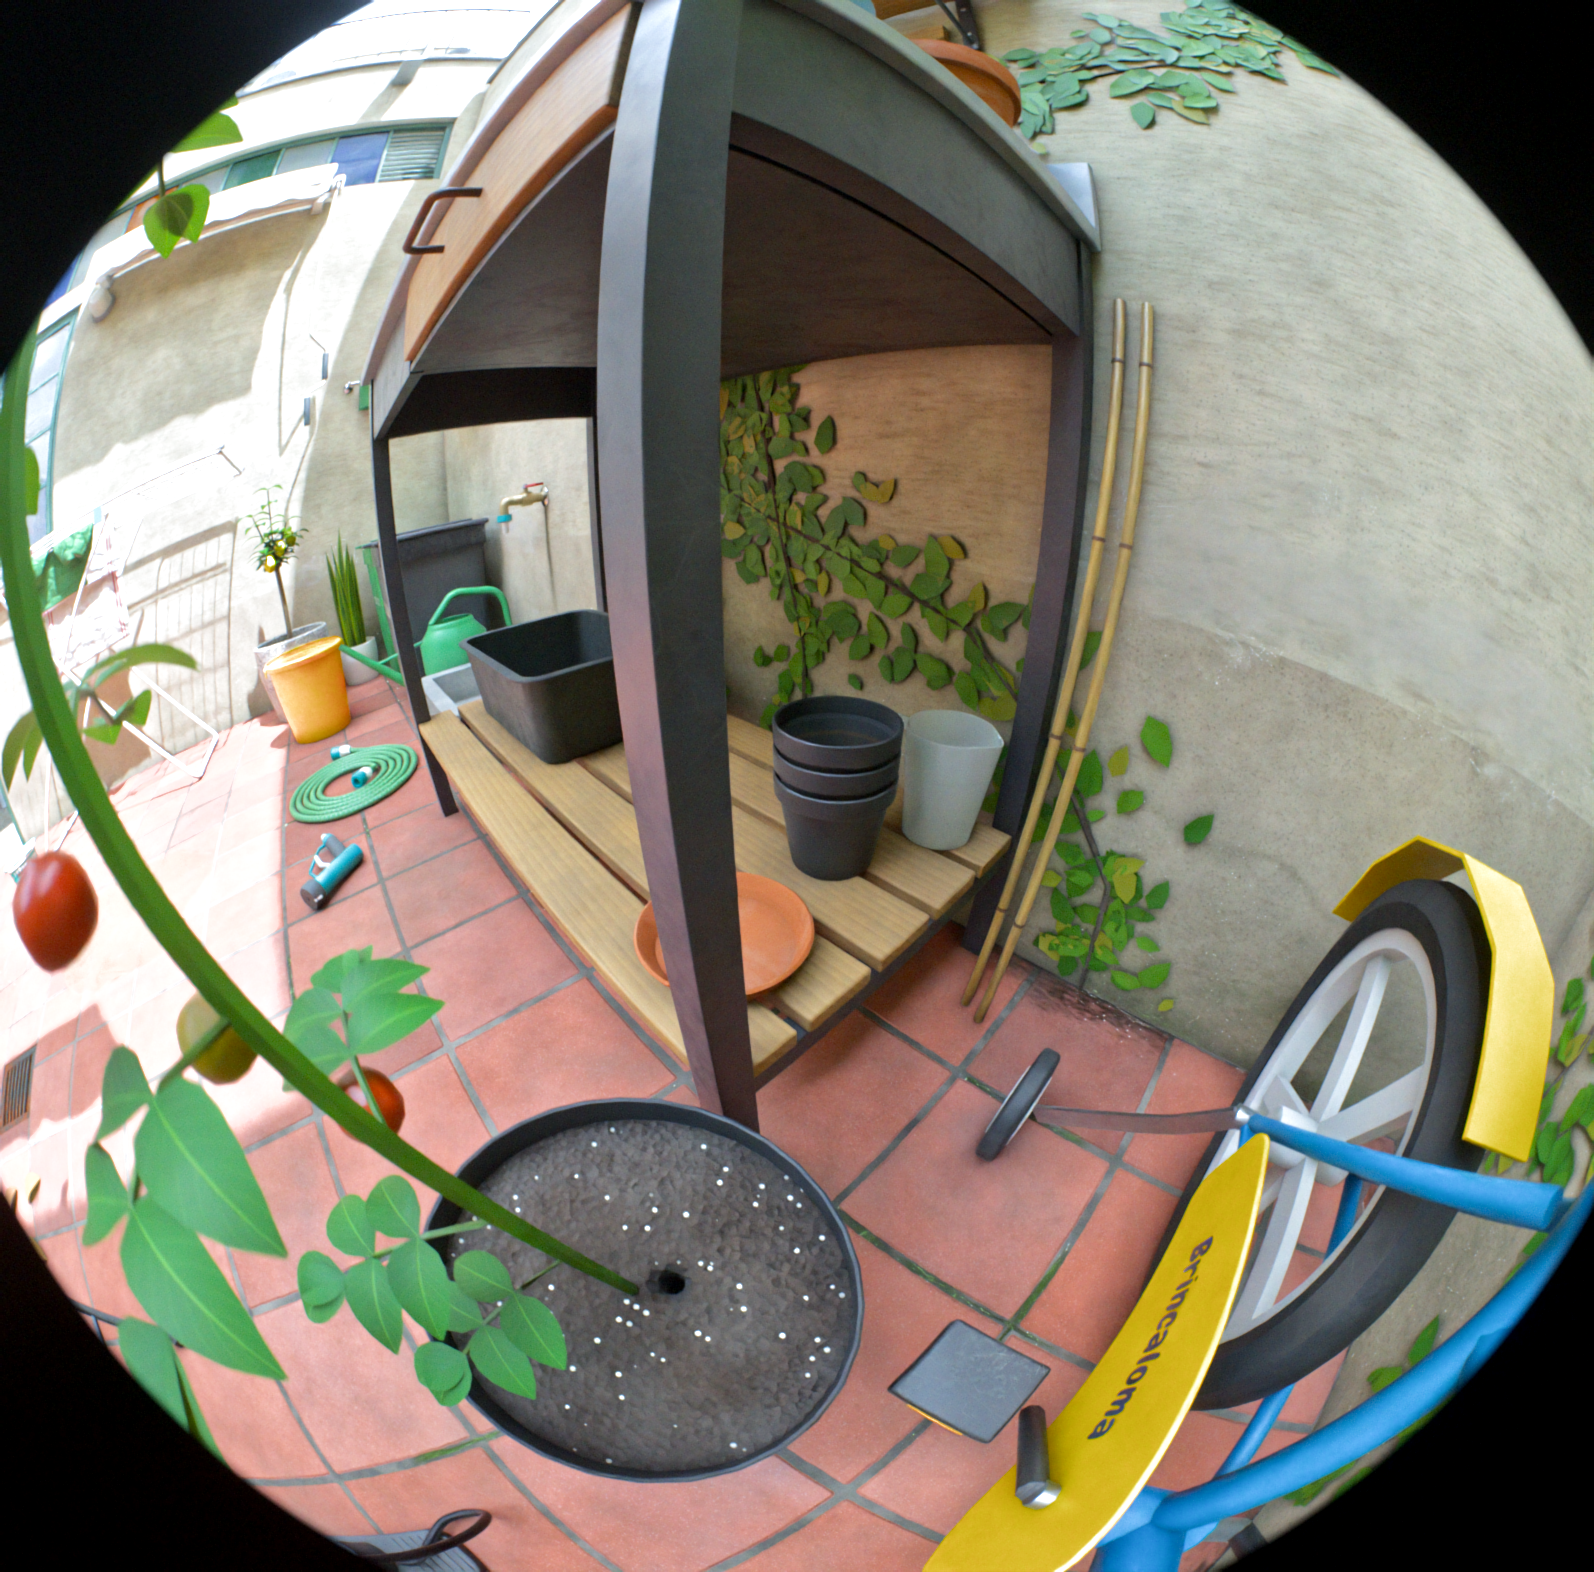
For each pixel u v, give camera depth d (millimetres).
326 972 140
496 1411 110
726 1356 171
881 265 248
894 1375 251
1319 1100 228
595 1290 196
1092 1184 388
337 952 598
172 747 1165
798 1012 378
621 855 532
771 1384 158
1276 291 199
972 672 572
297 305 857
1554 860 145
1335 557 279
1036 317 301
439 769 878
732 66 71
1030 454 437
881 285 283
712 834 227
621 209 105
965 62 131
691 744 202
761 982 394
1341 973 286
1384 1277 58
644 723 196
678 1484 150
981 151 166
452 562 1317
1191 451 334
